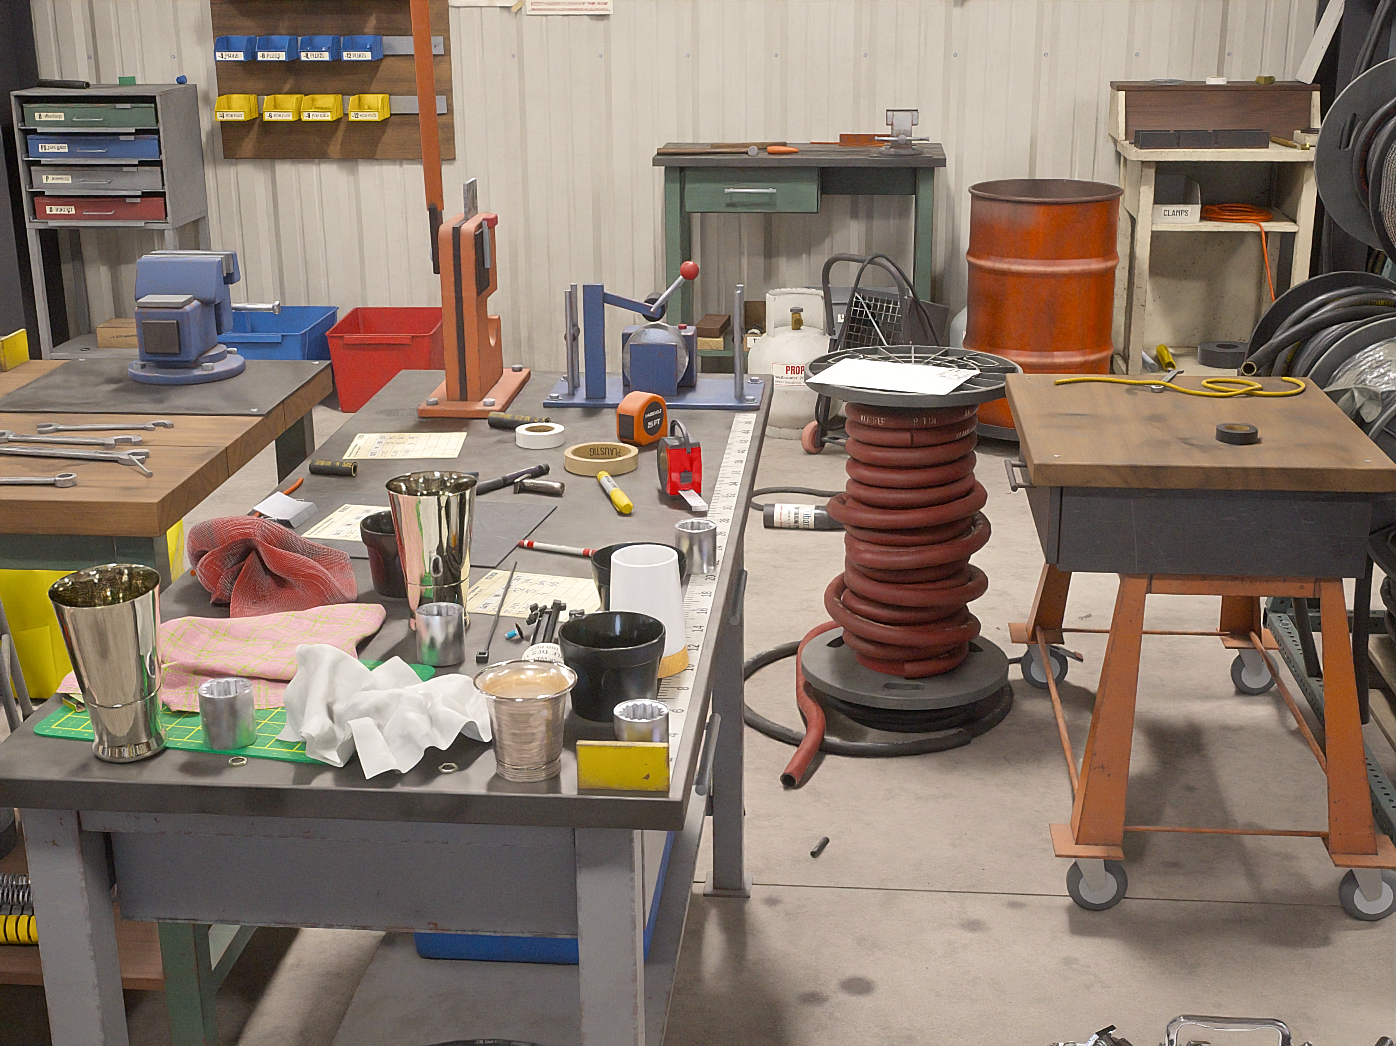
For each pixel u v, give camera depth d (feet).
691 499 7.235
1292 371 12.270
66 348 21.327
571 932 5.303
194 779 4.922
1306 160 18.335
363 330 21.580
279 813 4.908
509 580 6.387
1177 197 19.922
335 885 5.324
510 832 5.011
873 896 10.054
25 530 7.229
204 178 21.430
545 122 20.923
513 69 20.826
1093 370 18.234
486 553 6.684
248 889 5.355
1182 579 9.625
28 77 21.242
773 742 11.987
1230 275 20.493
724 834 9.988
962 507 11.617
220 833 5.094
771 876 10.277
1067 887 9.855
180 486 7.389
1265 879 10.200
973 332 18.467
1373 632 13.748
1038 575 15.071
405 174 21.241
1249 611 12.516
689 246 20.898
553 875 5.249
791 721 12.305
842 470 18.081
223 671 5.459
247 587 6.196
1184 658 13.320
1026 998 9.077
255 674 5.473
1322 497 9.370
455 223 8.554
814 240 21.056
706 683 5.532
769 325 19.006
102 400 8.676
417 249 21.507
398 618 6.079
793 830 10.804
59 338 22.209
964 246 20.924
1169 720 12.272
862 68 20.478
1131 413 10.307
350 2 20.614
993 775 11.490
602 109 20.877
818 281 21.200
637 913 5.083
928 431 11.514
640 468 7.775
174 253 9.227
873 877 10.257
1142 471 9.328
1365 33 18.754
